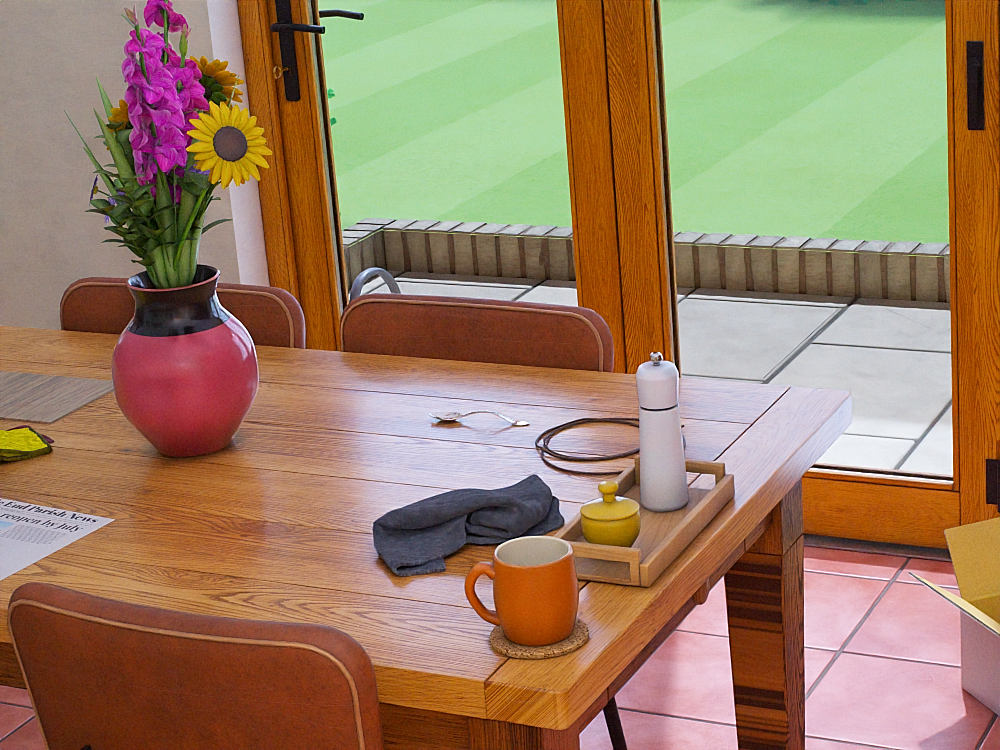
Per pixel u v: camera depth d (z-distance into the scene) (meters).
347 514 2.566
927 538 4.197
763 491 2.551
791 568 2.837
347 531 2.519
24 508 2.670
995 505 4.113
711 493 2.464
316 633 2.093
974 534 3.645
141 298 2.741
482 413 2.870
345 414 2.911
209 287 2.751
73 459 2.827
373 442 2.797
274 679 2.113
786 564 2.817
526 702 2.105
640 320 4.328
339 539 2.495
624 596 2.282
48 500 2.691
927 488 4.170
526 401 2.902
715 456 2.651
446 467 2.689
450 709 2.149
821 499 4.272
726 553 2.455
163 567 2.457
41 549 2.538
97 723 2.257
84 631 2.202
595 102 4.223
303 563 2.436
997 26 3.830
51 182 4.727
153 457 2.812
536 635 2.161
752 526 2.526
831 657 3.816
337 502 2.606
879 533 4.239
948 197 3.972
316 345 4.698
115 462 2.803
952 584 4.064
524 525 2.431
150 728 2.214
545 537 2.206
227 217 4.547
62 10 4.571
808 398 2.823
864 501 4.232
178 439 2.769
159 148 2.618
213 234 4.577
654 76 4.155
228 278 4.595
